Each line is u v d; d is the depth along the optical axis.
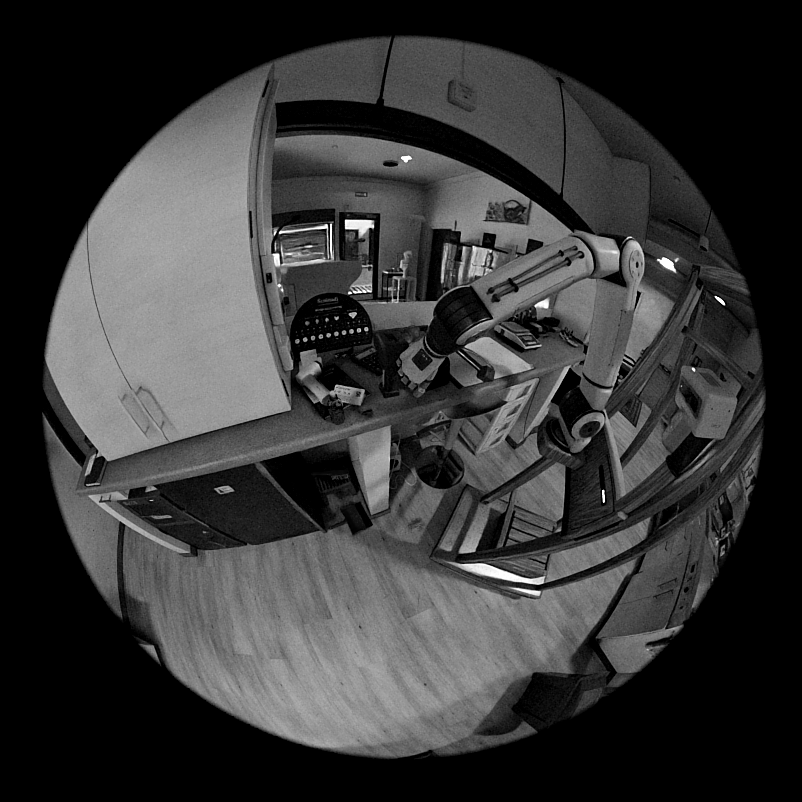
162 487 0.356
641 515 0.199
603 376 0.340
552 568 0.889
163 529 0.472
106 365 0.143
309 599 0.751
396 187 3.312
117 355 0.164
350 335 0.857
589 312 1.188
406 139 0.419
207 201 0.147
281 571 0.845
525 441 1.798
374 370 0.727
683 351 0.237
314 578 0.861
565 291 1.325
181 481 0.393
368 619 0.713
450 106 0.273
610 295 0.245
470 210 2.777
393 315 0.963
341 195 3.044
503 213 2.229
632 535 0.871
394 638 0.630
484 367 0.336
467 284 0.299
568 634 0.454
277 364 0.460
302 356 0.730
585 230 0.977
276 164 1.545
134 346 0.195
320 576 0.878
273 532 0.839
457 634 0.642
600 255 0.184
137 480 0.251
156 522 0.428
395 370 0.560
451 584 0.900
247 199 0.193
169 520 0.472
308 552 0.981
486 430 1.465
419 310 1.006
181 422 0.365
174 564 0.548
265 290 0.387
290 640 0.508
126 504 0.275
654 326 2.204
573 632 0.450
